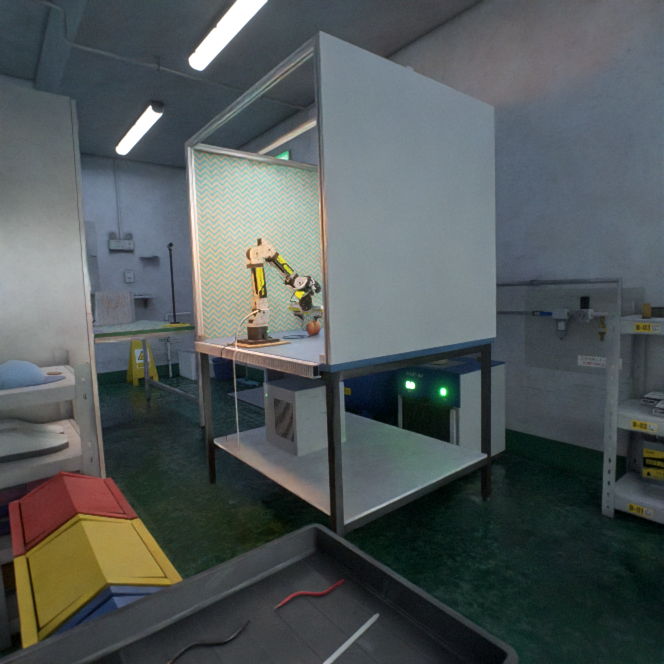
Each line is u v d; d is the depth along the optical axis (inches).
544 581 55.68
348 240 53.12
